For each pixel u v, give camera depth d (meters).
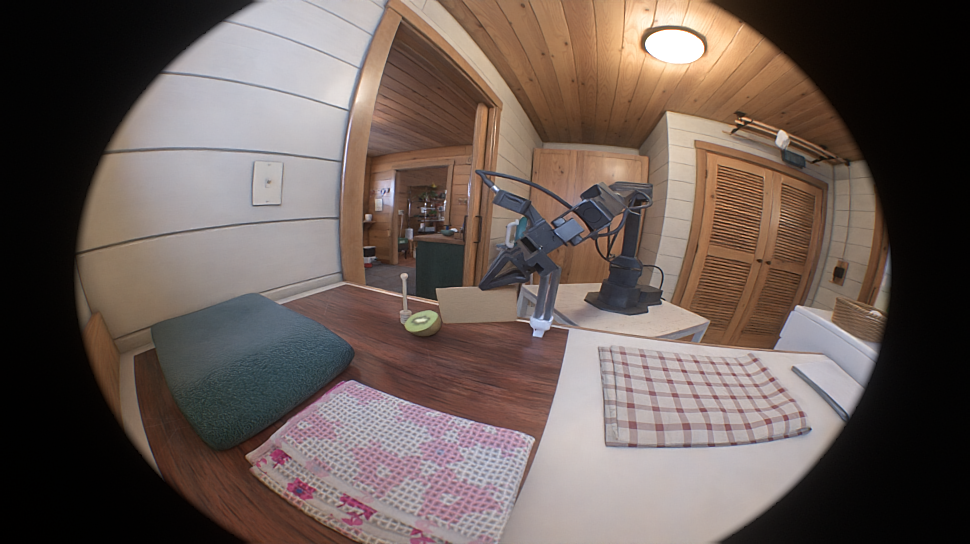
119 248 0.120
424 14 0.458
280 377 0.185
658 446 0.152
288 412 0.170
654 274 1.774
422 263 2.027
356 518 0.075
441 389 0.257
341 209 0.580
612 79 1.066
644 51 0.655
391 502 0.096
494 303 0.389
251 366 0.173
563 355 0.342
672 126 1.331
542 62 1.015
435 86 1.434
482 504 0.100
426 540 0.067
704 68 0.589
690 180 1.435
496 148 1.445
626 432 0.175
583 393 0.254
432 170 5.740
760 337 1.437
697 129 1.246
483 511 0.093
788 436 0.088
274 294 0.457
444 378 0.278
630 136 2.091
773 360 0.251
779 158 0.962
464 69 0.835
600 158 2.207
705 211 1.457
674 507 0.075
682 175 1.450
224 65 0.141
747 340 1.507
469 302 0.390
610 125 1.917
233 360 0.168
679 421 0.174
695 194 1.445
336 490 0.097
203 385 0.120
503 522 0.087
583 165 2.300
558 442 0.179
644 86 1.041
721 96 0.783
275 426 0.149
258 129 0.303
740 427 0.137
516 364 0.318
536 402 0.240
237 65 0.165
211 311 0.236
